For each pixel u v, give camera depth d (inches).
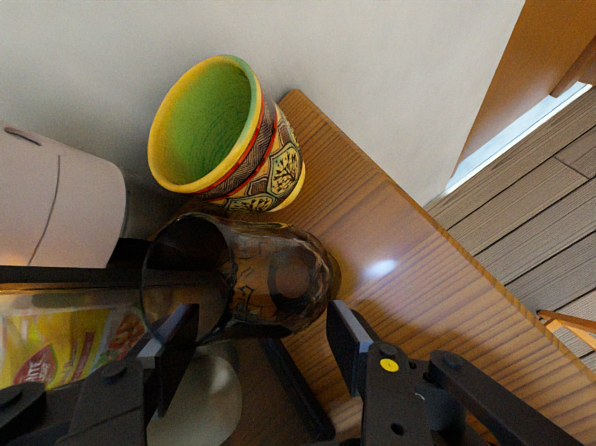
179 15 5.83
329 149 7.54
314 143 7.83
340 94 10.63
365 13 8.32
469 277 5.30
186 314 3.60
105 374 2.23
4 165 3.62
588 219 31.22
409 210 6.13
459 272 5.40
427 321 5.48
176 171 6.26
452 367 2.62
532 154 35.18
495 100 26.13
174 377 3.09
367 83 10.99
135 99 6.69
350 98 11.16
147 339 3.18
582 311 29.83
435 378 2.65
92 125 6.63
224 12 6.24
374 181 6.69
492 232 35.44
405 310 5.72
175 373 3.12
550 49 23.45
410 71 11.93
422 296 5.62
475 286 5.22
